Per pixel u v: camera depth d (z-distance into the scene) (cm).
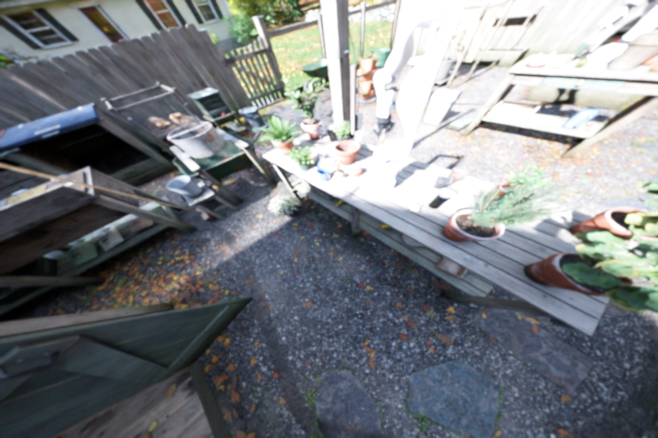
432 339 105.8
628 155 172.7
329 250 152.0
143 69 246.0
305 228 169.5
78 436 99.7
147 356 74.9
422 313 115.1
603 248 37.0
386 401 92.7
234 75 315.5
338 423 90.0
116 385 69.6
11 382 41.0
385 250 145.4
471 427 83.7
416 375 97.0
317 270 142.1
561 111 233.1
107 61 223.7
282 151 116.2
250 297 130.8
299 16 1648.4
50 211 103.6
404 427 86.9
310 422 91.7
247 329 122.6
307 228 169.4
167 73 262.6
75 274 146.7
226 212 198.0
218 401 101.5
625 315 101.6
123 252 181.5
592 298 51.8
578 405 83.9
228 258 160.5
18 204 93.8
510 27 338.6
